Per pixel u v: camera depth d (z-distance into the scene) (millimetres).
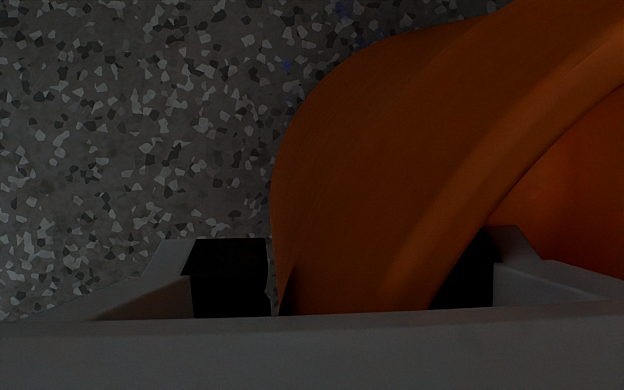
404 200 91
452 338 59
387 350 58
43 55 190
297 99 210
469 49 106
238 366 57
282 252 159
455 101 97
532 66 89
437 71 108
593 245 218
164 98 201
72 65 193
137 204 208
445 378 53
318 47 208
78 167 201
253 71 205
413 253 85
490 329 60
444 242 85
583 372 53
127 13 192
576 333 58
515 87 88
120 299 91
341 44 209
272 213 195
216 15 198
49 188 200
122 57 195
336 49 209
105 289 95
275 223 183
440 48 137
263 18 202
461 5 214
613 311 61
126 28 193
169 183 208
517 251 101
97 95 196
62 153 198
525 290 93
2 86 190
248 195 215
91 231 206
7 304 206
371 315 65
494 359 55
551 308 64
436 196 86
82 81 194
